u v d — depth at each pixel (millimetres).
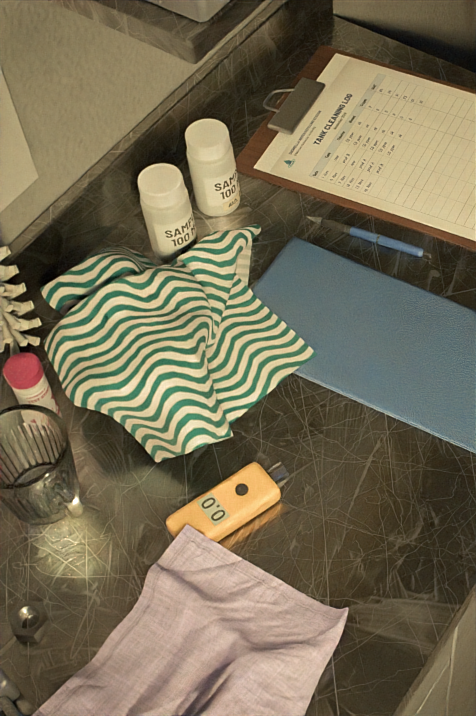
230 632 930
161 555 987
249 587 971
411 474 1041
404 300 1148
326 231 1206
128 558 985
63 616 952
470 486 1035
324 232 1206
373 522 1012
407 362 1105
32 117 1038
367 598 970
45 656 932
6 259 1071
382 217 1215
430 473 1042
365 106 1311
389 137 1282
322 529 1006
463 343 1120
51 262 1129
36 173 1030
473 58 1954
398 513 1017
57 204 1112
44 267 1122
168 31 795
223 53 1247
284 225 1210
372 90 1327
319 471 1040
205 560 977
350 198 1227
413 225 1210
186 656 934
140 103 1175
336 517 1013
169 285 1060
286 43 1342
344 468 1042
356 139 1279
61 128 1082
